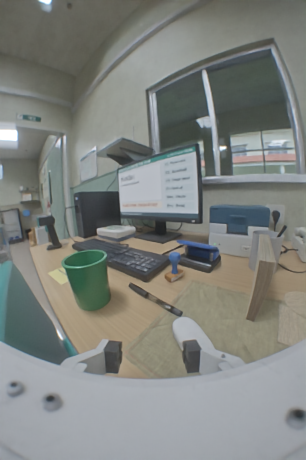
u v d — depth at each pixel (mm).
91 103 1246
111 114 1059
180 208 530
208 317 187
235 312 185
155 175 582
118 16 609
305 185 382
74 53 1010
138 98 836
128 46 706
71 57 1061
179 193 520
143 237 663
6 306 115
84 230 729
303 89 255
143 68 733
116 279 325
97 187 1388
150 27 529
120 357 73
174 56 566
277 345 107
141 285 297
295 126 364
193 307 214
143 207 669
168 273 313
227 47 371
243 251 376
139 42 651
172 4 367
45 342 171
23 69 852
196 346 69
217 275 308
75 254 251
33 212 4176
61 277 326
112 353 66
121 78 891
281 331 121
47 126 1381
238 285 255
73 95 1524
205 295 242
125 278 329
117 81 928
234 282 268
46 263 412
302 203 405
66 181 1752
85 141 1430
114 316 205
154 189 601
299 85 259
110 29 767
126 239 692
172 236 651
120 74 887
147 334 168
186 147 458
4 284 150
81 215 709
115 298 253
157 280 314
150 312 213
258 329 141
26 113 1120
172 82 682
